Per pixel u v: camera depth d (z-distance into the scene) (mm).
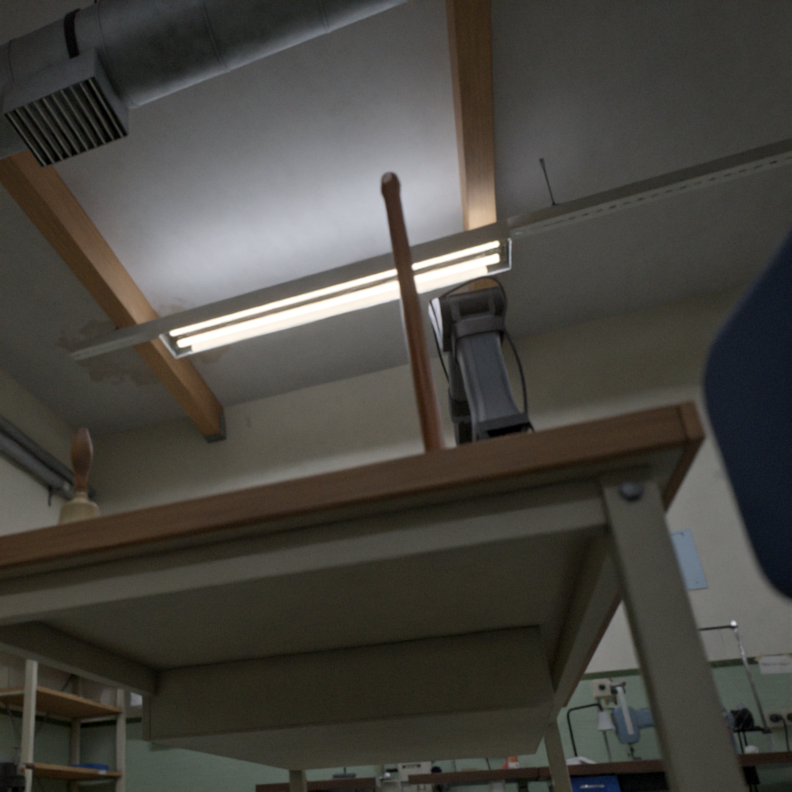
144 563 745
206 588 717
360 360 4428
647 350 3995
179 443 4893
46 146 2252
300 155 3054
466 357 1001
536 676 1070
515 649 1093
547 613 1035
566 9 2543
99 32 2055
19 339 4109
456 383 1175
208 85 2750
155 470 4889
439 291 3877
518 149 3070
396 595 922
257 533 708
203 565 720
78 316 3947
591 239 3570
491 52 2433
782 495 363
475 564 821
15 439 4225
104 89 2075
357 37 2604
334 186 3210
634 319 4079
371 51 2654
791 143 2724
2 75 2159
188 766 4121
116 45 2058
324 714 1160
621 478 602
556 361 4157
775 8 2569
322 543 683
